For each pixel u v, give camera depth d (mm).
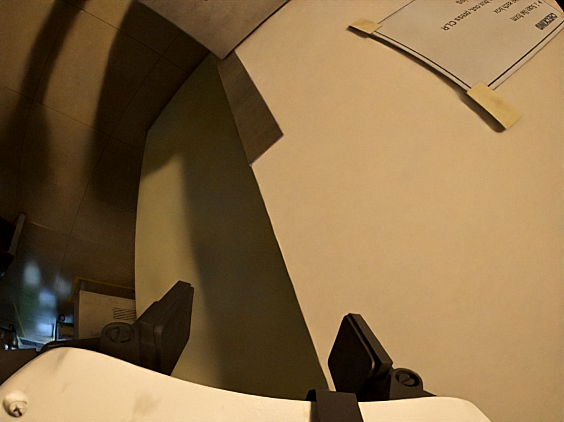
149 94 1145
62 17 570
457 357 90
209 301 484
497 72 102
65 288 2356
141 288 731
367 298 135
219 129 675
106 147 1287
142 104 1175
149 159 1074
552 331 57
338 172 174
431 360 99
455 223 113
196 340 478
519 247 84
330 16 241
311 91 218
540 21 64
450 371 90
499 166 100
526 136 89
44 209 1402
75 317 2240
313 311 154
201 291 511
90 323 2120
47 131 998
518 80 92
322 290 155
